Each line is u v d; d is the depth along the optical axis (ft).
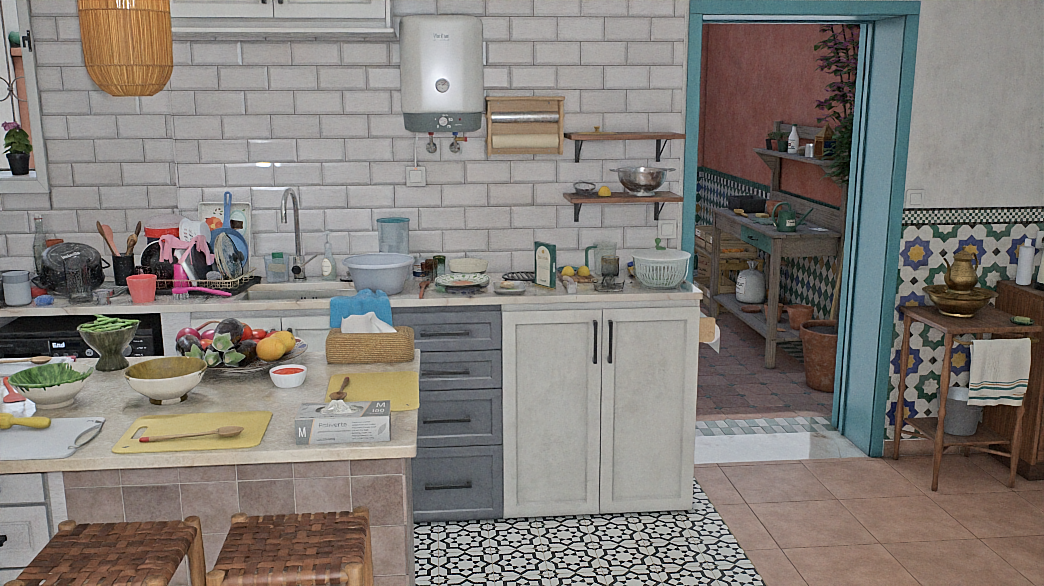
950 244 14.300
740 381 18.771
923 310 14.118
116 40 7.464
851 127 18.125
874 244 14.575
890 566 11.548
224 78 12.764
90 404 8.053
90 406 8.003
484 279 12.527
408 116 12.426
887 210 14.130
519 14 12.967
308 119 12.990
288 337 9.099
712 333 12.640
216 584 6.956
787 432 16.023
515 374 12.332
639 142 13.507
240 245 13.003
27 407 7.983
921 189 14.074
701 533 12.410
